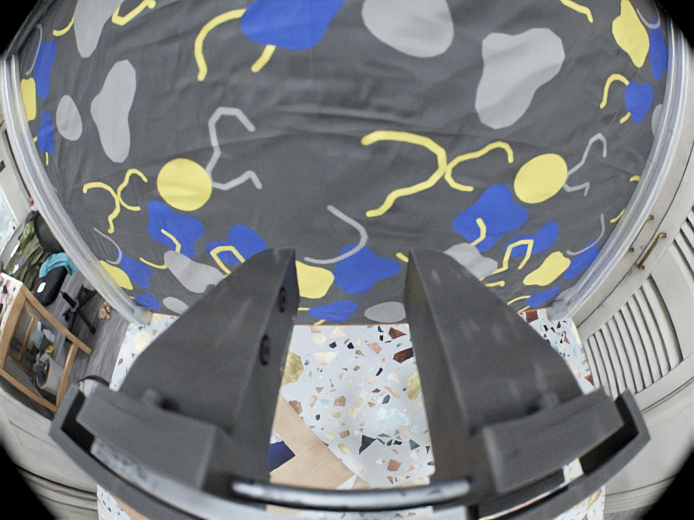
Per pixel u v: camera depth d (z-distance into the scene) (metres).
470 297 0.071
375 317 0.368
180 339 0.056
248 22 0.115
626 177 0.173
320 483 0.227
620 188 0.186
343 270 0.292
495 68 0.133
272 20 0.116
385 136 0.181
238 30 0.118
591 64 0.104
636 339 0.296
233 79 0.144
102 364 1.034
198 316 0.064
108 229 0.243
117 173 0.187
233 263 0.285
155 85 0.135
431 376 0.062
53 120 0.117
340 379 0.329
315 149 0.189
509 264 0.285
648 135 0.124
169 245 0.264
